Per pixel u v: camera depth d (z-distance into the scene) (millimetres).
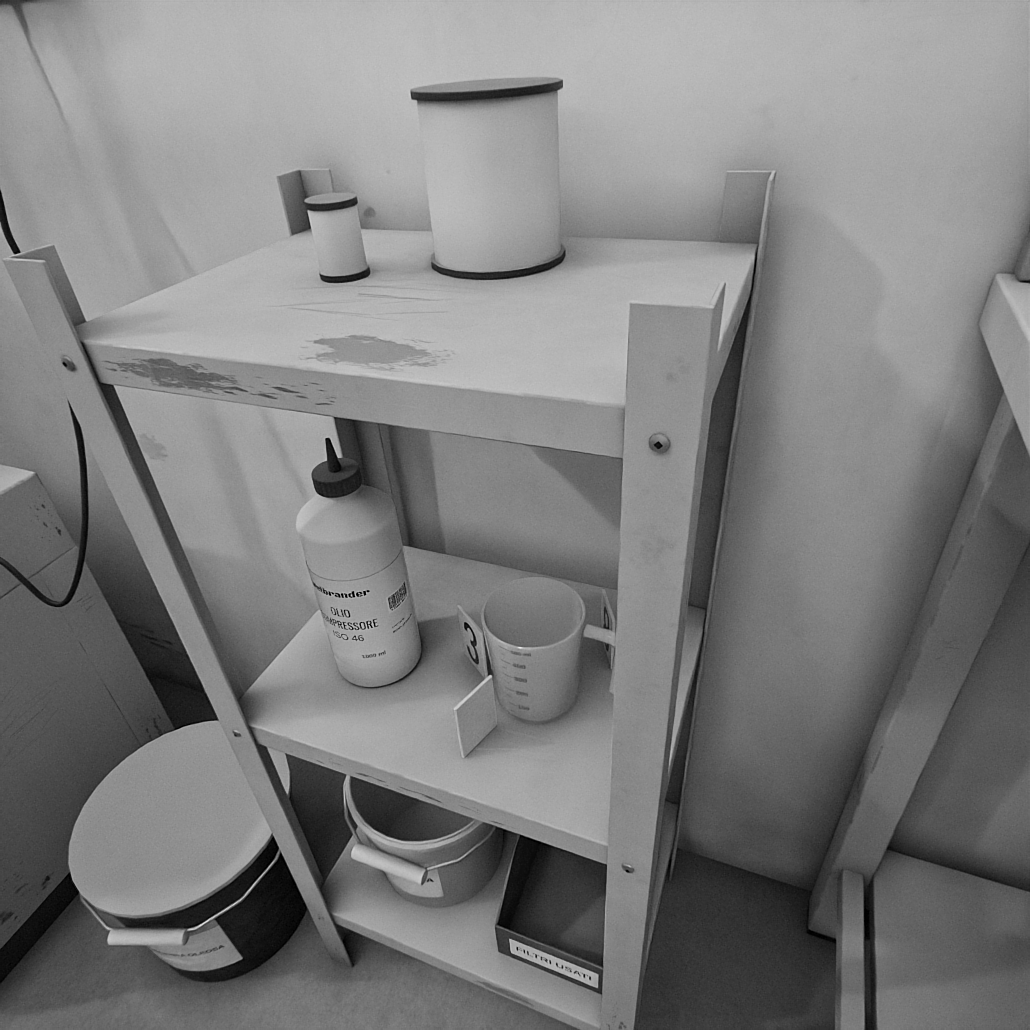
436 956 821
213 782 925
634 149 546
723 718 868
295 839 765
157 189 737
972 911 799
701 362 292
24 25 686
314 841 1106
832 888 876
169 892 807
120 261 815
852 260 533
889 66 462
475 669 696
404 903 873
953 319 530
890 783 738
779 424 628
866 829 792
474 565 830
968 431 571
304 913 1011
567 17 514
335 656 682
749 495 679
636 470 334
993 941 773
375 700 671
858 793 781
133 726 1090
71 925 1021
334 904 877
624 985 660
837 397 595
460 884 837
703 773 942
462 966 810
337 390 381
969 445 577
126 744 1083
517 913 851
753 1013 882
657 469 329
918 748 697
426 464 814
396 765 610
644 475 333
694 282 461
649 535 352
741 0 471
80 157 752
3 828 916
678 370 298
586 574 818
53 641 938
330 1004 918
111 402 498
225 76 638
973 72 448
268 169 675
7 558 861
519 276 495
